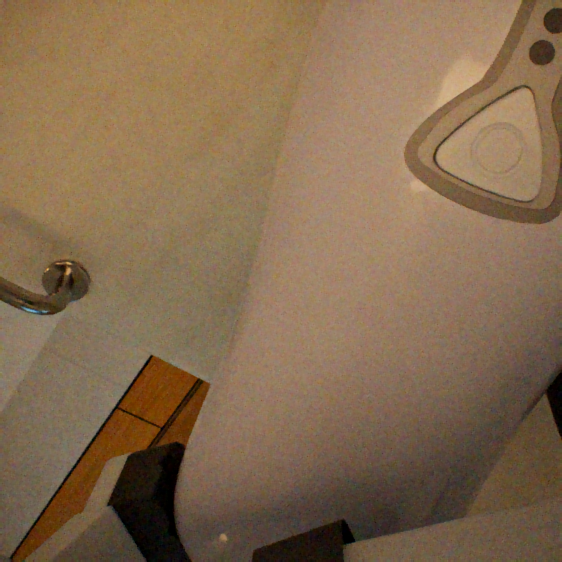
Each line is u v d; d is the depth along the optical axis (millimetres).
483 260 94
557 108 88
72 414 1317
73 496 1398
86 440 1344
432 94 90
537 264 94
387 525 114
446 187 92
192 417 1340
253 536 121
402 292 97
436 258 95
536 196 90
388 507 112
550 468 326
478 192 92
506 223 92
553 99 88
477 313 97
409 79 90
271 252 106
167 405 1323
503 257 94
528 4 87
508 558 81
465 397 102
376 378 102
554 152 89
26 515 1411
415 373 101
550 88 88
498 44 88
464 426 104
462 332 98
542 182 90
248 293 113
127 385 1299
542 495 323
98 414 1321
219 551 126
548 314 97
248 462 115
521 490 334
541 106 88
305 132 100
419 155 92
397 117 92
